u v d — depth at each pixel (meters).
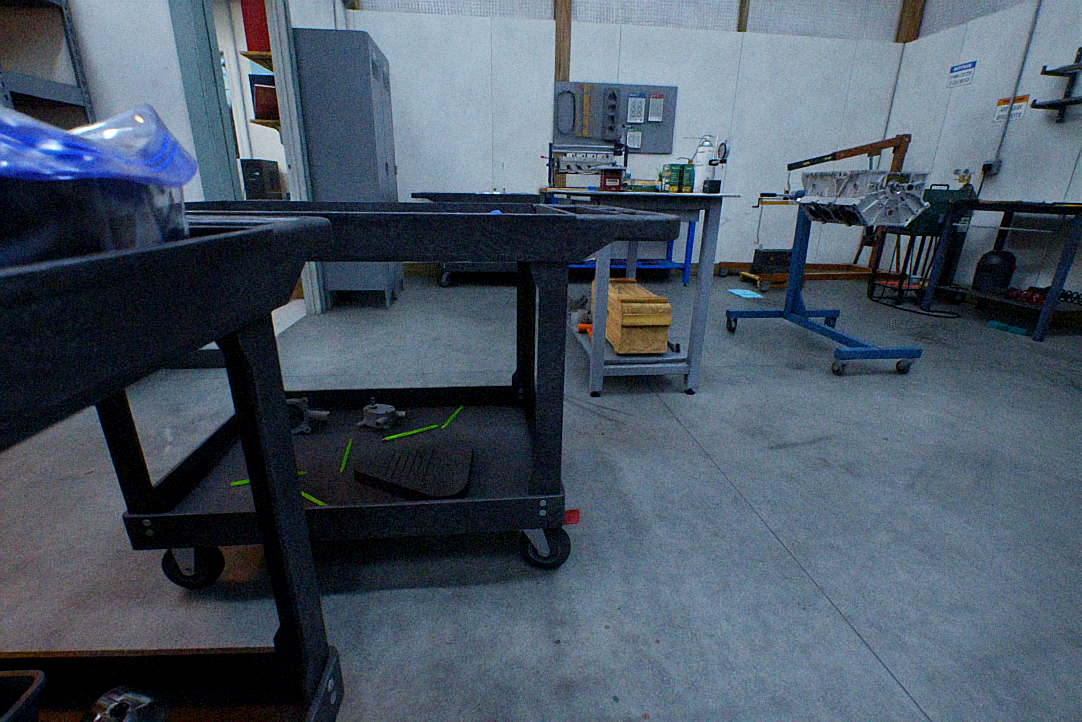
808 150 5.066
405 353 2.695
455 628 1.014
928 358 2.774
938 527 1.348
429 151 4.670
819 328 2.856
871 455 1.721
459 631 1.008
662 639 0.998
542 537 1.134
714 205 1.945
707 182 2.001
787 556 1.233
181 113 2.059
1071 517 1.394
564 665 0.939
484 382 2.312
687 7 4.611
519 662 0.943
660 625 1.030
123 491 0.956
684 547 1.260
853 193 2.403
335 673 0.681
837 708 0.864
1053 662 0.951
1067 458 1.717
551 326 0.944
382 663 0.935
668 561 1.211
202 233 0.500
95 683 0.689
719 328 3.309
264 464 0.580
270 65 3.328
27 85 1.714
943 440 1.835
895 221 2.396
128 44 1.959
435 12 4.409
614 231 0.885
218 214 0.799
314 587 0.641
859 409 2.092
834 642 0.995
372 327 3.180
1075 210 2.922
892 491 1.511
